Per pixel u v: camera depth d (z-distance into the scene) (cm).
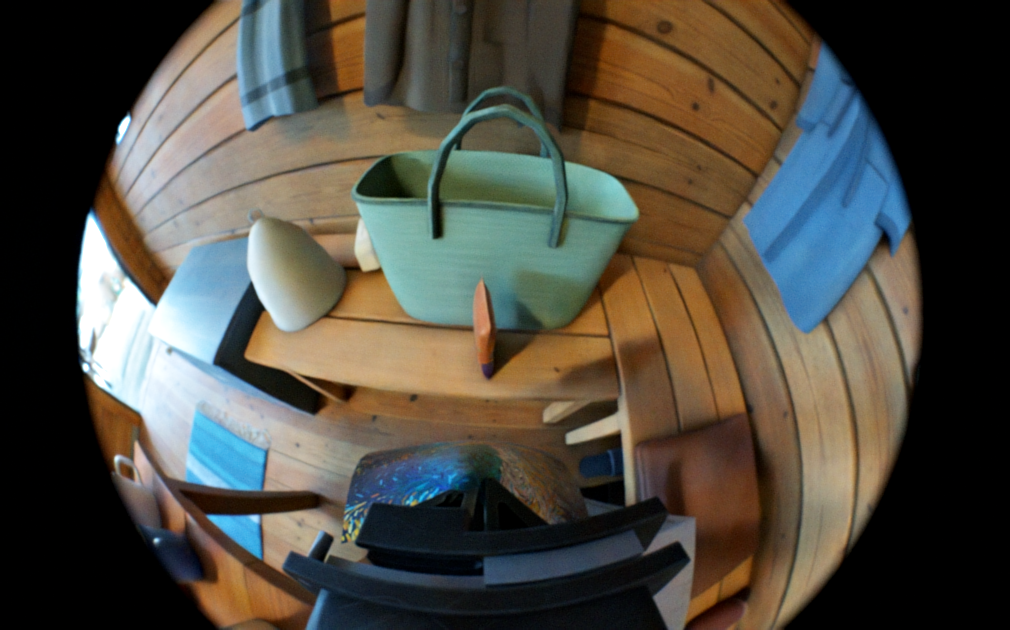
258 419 66.0
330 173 46.7
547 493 14.6
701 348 51.0
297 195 50.1
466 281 36.3
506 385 43.0
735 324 51.5
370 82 25.5
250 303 44.3
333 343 43.6
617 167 46.3
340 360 41.9
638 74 28.1
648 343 50.2
